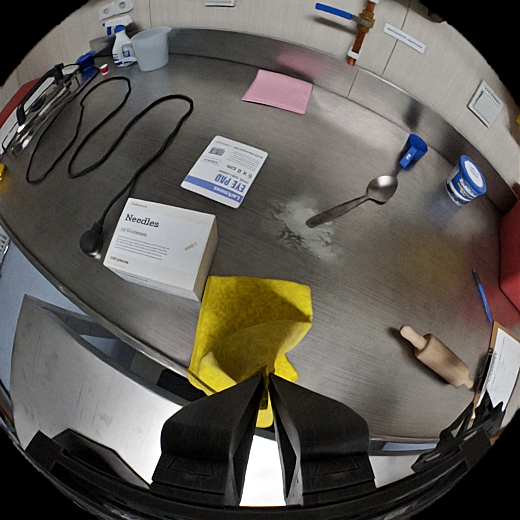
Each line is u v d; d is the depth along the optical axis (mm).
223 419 69
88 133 420
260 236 379
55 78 405
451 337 349
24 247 336
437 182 447
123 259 279
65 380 274
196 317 339
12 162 404
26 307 298
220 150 413
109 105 455
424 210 419
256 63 502
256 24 404
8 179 388
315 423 64
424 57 290
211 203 389
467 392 313
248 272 362
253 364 131
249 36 427
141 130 429
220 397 90
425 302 365
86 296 334
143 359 949
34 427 223
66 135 426
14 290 1154
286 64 476
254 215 388
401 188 428
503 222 417
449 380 301
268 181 407
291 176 413
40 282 1199
